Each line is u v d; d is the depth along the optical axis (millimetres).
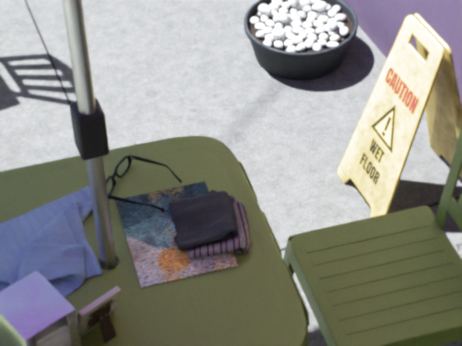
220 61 3767
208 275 2035
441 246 2454
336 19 3714
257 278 2027
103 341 1914
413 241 2467
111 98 3609
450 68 2822
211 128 3479
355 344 2239
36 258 2049
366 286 2364
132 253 2077
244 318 1952
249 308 1970
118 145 3418
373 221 2521
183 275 2030
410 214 2538
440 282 2371
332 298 2336
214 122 3503
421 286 2362
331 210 3176
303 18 3740
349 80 3672
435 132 3254
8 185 2238
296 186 3259
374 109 3082
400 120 2962
